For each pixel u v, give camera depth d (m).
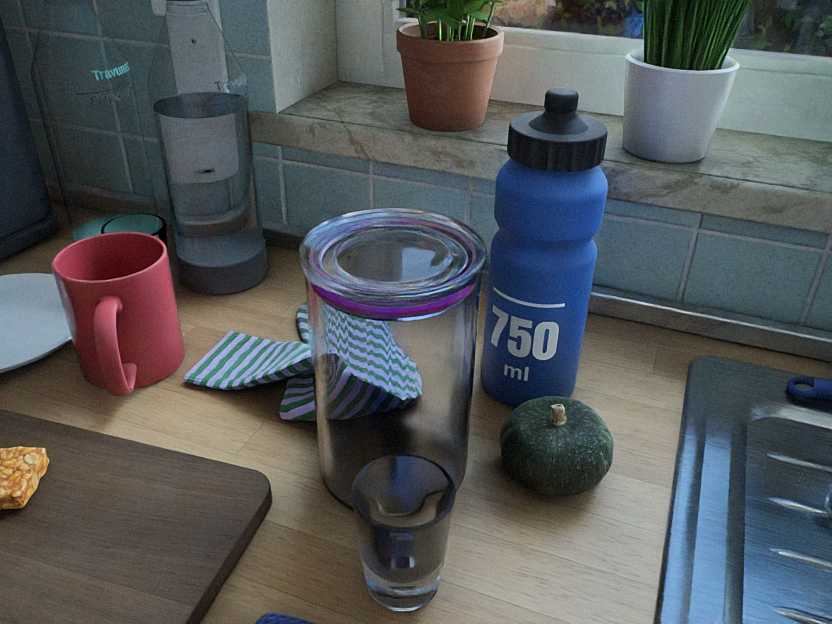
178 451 0.489
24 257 0.748
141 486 0.461
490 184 0.668
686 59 0.568
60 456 0.483
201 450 0.513
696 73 0.560
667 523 0.462
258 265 0.699
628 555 0.442
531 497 0.480
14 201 0.735
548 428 0.467
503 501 0.477
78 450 0.488
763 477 0.504
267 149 0.740
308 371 0.566
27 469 0.452
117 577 0.404
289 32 0.705
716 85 0.569
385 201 0.718
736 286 0.629
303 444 0.519
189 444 0.517
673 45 0.572
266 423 0.538
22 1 0.762
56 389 0.567
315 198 0.747
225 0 0.675
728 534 0.453
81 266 0.575
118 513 0.442
